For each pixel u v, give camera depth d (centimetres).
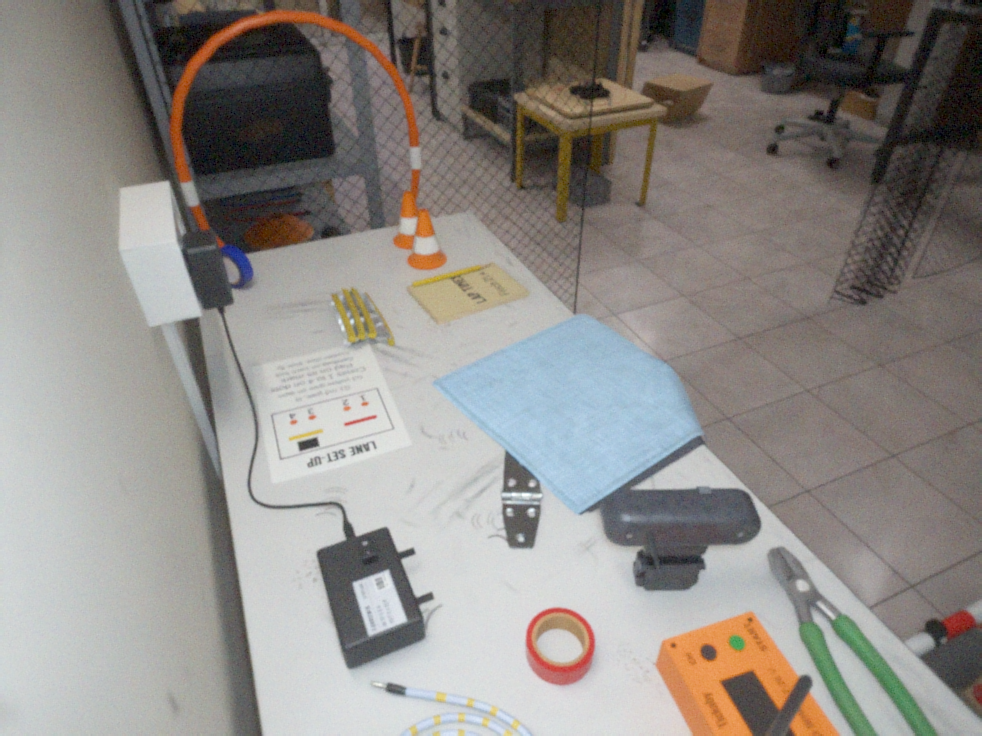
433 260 100.8
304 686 49.6
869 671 50.2
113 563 30.9
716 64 512.0
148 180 96.0
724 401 197.0
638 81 487.7
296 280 98.5
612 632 52.9
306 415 73.9
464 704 47.9
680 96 396.6
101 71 77.2
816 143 376.4
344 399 76.0
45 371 28.9
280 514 62.8
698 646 47.9
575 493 64.0
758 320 231.7
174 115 101.7
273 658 51.4
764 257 268.7
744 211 304.3
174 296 59.4
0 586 19.7
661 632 52.8
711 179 335.4
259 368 80.9
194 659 41.8
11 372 25.0
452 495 64.5
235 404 75.8
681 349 218.3
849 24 330.9
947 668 125.1
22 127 36.2
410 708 48.3
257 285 97.4
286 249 106.5
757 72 504.5
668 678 48.5
